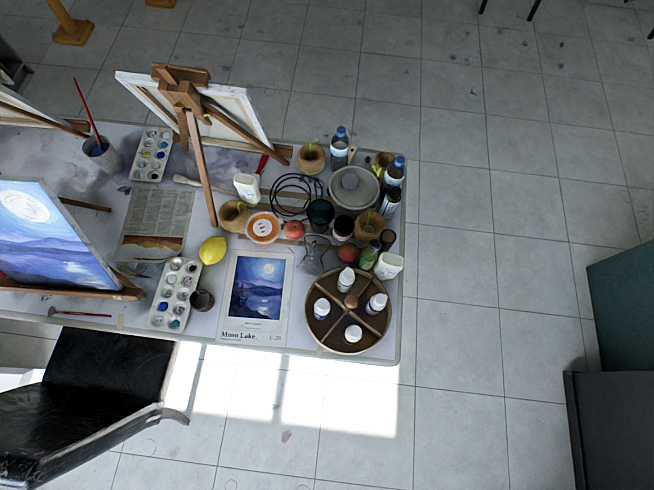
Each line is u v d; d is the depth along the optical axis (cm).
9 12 250.4
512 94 236.6
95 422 93.9
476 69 243.9
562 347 175.8
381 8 263.9
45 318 101.0
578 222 202.3
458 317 179.7
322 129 220.3
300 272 108.6
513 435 160.4
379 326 101.1
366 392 165.2
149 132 125.0
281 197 117.9
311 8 261.2
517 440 159.7
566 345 176.2
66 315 101.4
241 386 164.4
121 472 150.0
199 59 238.7
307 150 119.0
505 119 228.4
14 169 118.6
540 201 206.6
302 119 222.7
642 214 205.8
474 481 153.2
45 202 70.1
